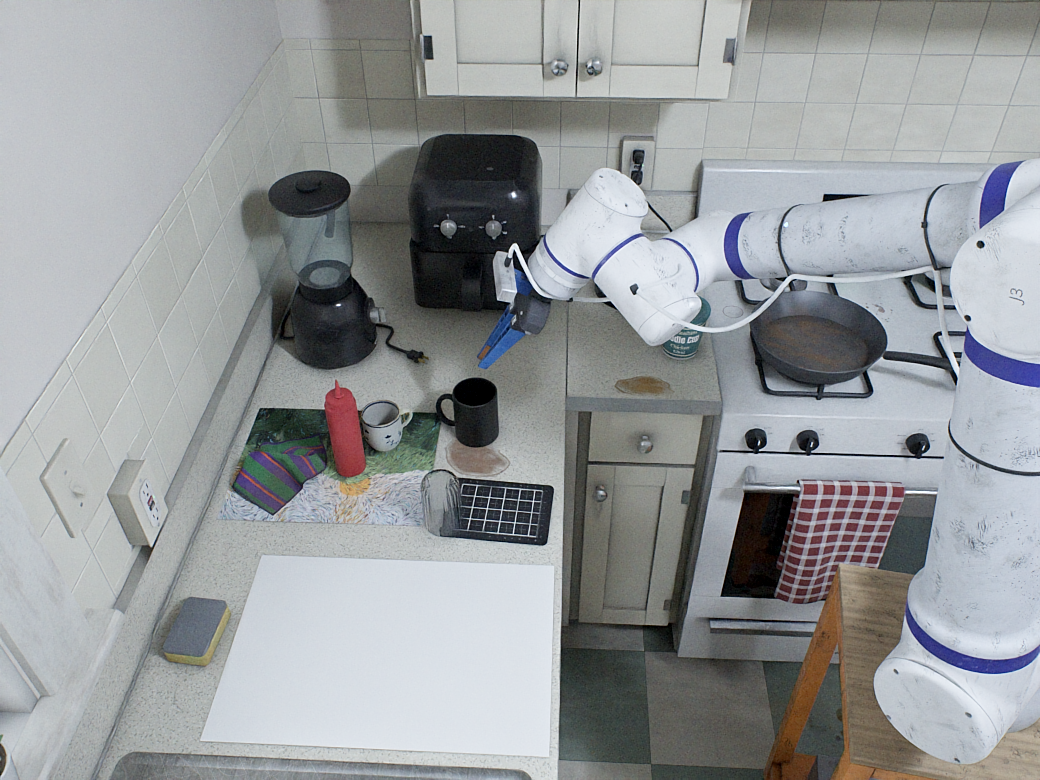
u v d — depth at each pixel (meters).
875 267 1.139
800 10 1.858
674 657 2.346
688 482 1.933
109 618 1.181
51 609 1.084
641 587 2.199
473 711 1.253
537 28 1.604
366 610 1.379
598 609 2.255
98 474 1.216
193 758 1.203
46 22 1.073
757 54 1.922
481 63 1.648
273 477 1.568
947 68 1.921
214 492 1.568
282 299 1.938
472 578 1.423
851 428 1.733
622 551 2.111
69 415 1.140
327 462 1.619
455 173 1.788
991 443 0.929
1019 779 1.288
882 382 1.790
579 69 1.641
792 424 1.734
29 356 1.057
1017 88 1.941
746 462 1.800
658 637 2.392
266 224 1.875
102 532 1.233
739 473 1.822
